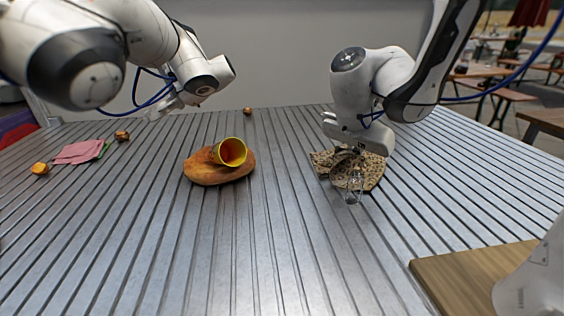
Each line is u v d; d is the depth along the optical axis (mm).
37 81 277
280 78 1265
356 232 562
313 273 476
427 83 443
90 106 325
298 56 1228
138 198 685
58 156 883
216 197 681
